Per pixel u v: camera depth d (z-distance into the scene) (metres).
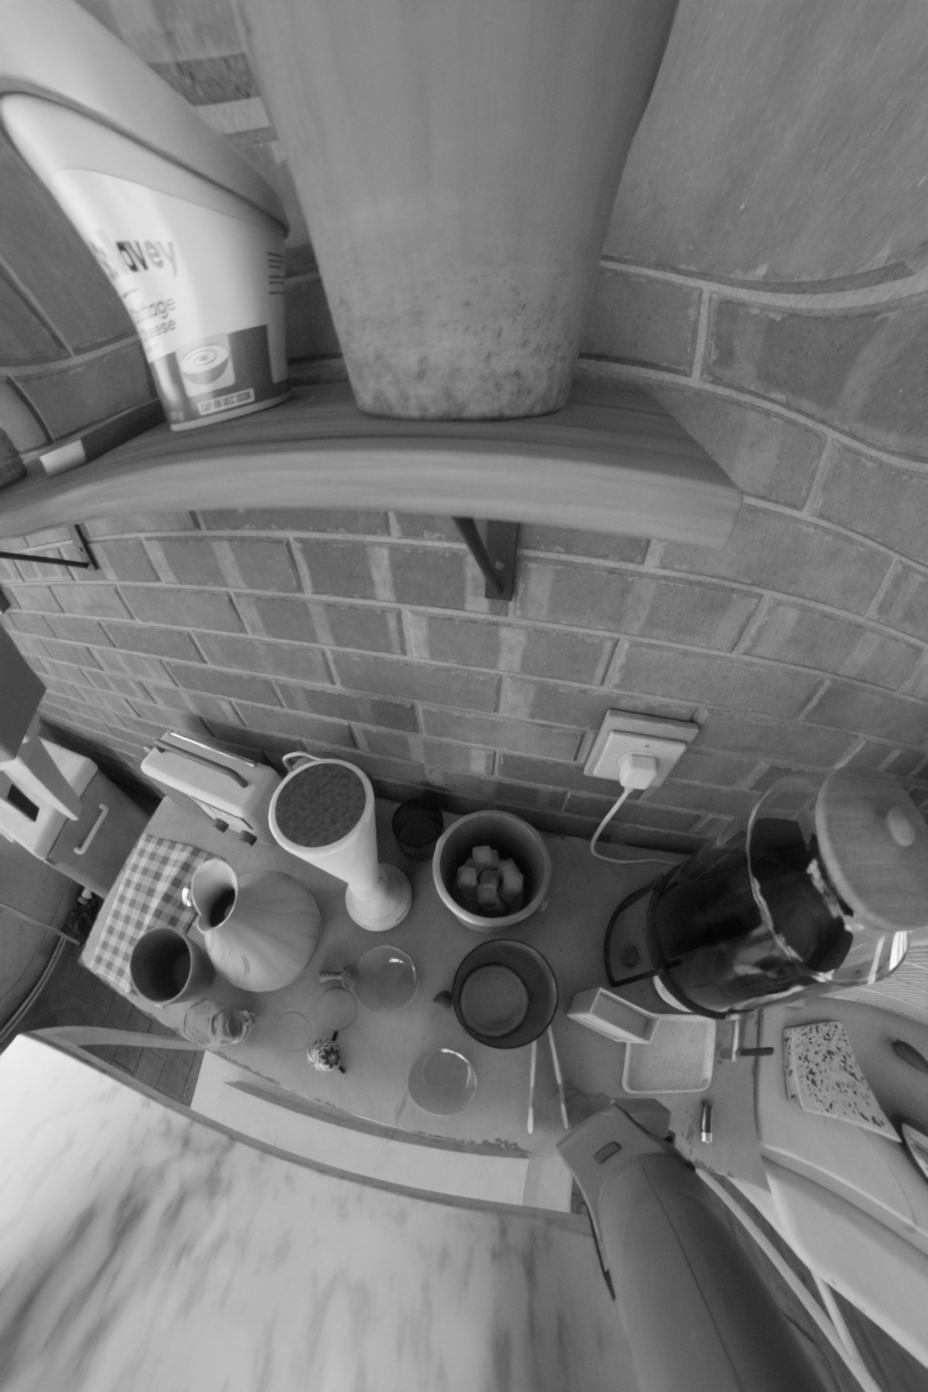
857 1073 0.355
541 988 0.412
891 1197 0.320
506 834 0.562
